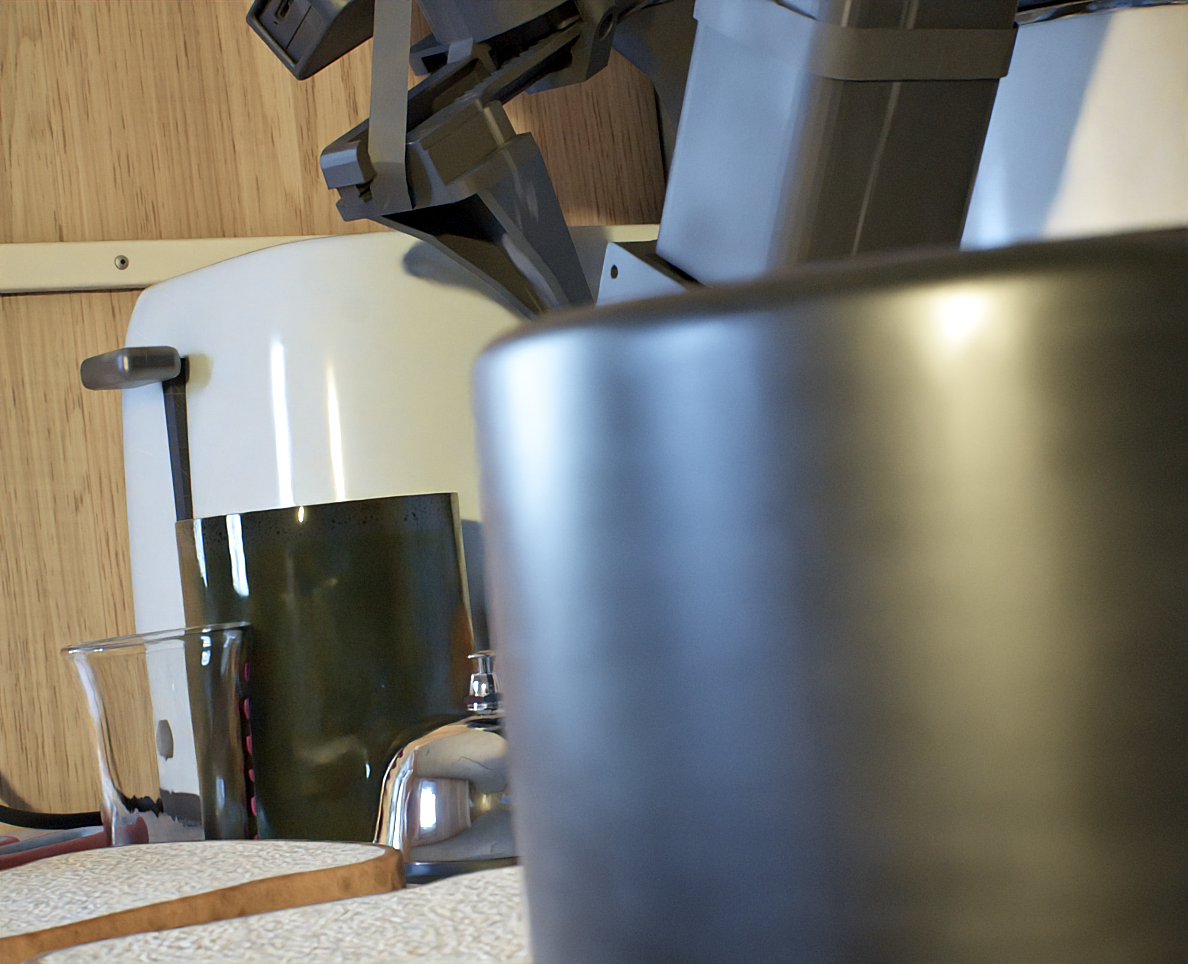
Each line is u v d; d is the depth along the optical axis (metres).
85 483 0.972
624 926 0.169
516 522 0.178
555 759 0.175
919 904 0.154
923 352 0.154
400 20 0.648
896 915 0.155
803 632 0.157
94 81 0.986
